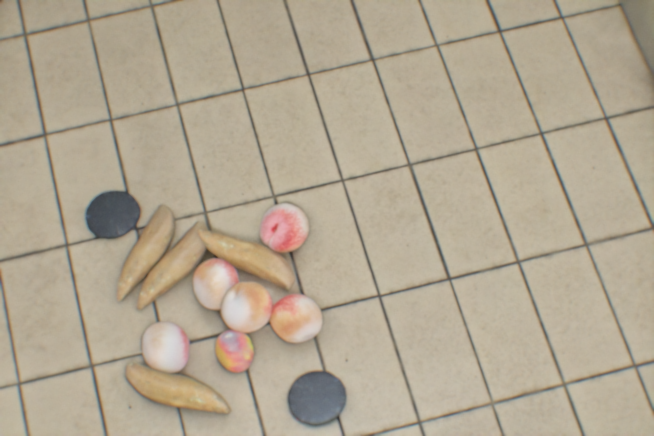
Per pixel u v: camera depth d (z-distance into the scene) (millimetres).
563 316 2759
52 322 2778
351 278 2810
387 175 2922
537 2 3128
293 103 3013
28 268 2837
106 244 2859
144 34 3110
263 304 2678
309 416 2653
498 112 2990
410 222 2868
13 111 3020
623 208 2872
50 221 2888
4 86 3052
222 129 2985
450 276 2809
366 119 2989
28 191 2923
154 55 3082
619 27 3090
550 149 2943
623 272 2802
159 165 2946
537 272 2806
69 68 3071
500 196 2892
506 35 3086
